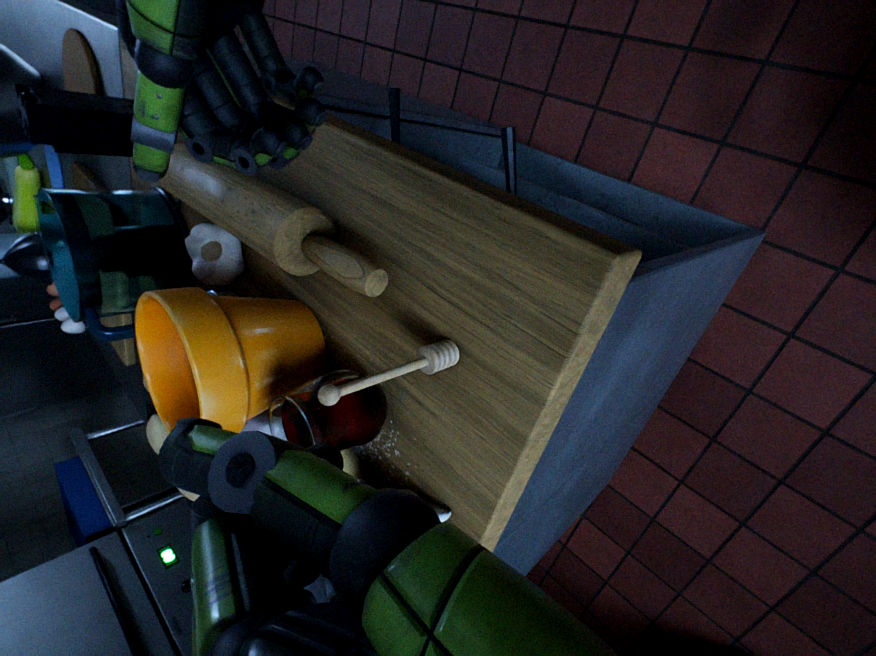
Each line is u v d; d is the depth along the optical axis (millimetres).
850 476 917
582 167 1025
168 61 186
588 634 68
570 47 1100
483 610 66
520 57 1189
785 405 965
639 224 970
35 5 879
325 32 1665
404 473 405
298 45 1784
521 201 297
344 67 1638
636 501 1242
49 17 833
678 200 922
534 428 299
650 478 1201
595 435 615
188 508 2109
